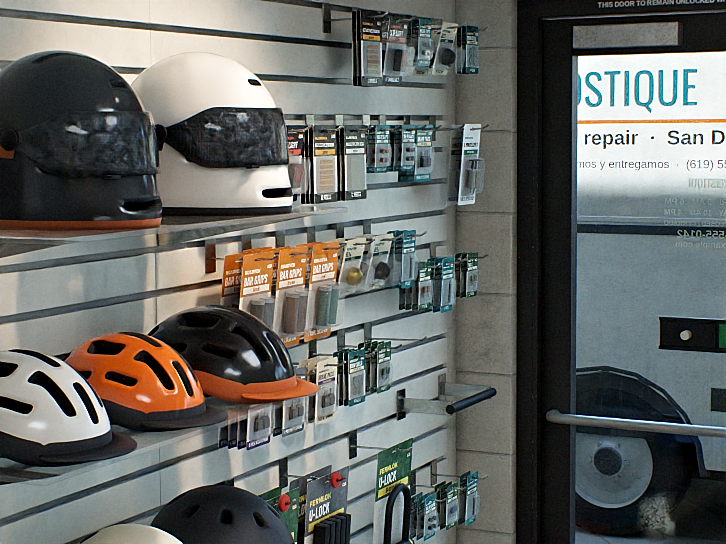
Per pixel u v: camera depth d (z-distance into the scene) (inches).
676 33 136.31
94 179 76.24
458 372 148.64
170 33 101.40
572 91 143.39
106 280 96.11
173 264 102.76
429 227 139.94
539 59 143.51
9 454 75.42
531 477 147.50
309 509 113.04
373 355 122.80
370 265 121.43
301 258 110.34
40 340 90.50
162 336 94.93
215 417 85.92
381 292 131.48
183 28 103.51
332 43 122.67
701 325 139.60
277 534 95.40
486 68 144.30
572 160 144.14
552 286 146.03
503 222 144.93
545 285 146.36
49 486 91.79
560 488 147.57
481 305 146.82
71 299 93.00
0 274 87.10
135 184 77.45
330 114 122.01
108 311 96.42
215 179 87.67
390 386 134.45
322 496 114.71
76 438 76.43
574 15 141.16
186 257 104.14
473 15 144.42
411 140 126.30
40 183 76.13
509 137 143.84
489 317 146.54
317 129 111.65
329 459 124.05
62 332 92.34
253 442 105.61
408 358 136.94
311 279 112.25
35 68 77.40
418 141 127.57
